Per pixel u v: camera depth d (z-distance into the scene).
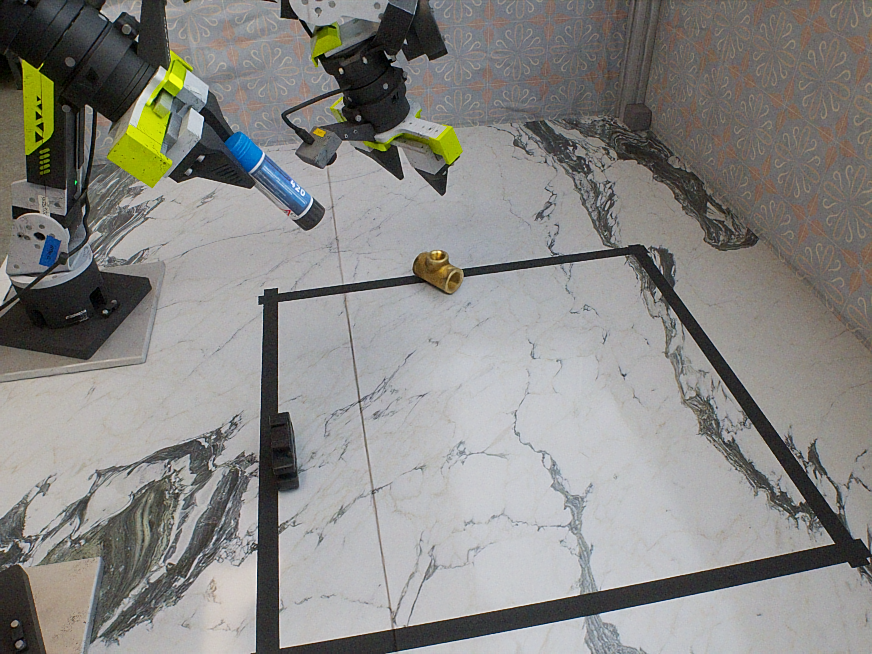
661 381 0.749
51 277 0.756
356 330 0.823
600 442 0.684
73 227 0.750
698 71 1.061
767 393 0.732
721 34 0.985
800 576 0.567
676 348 0.790
